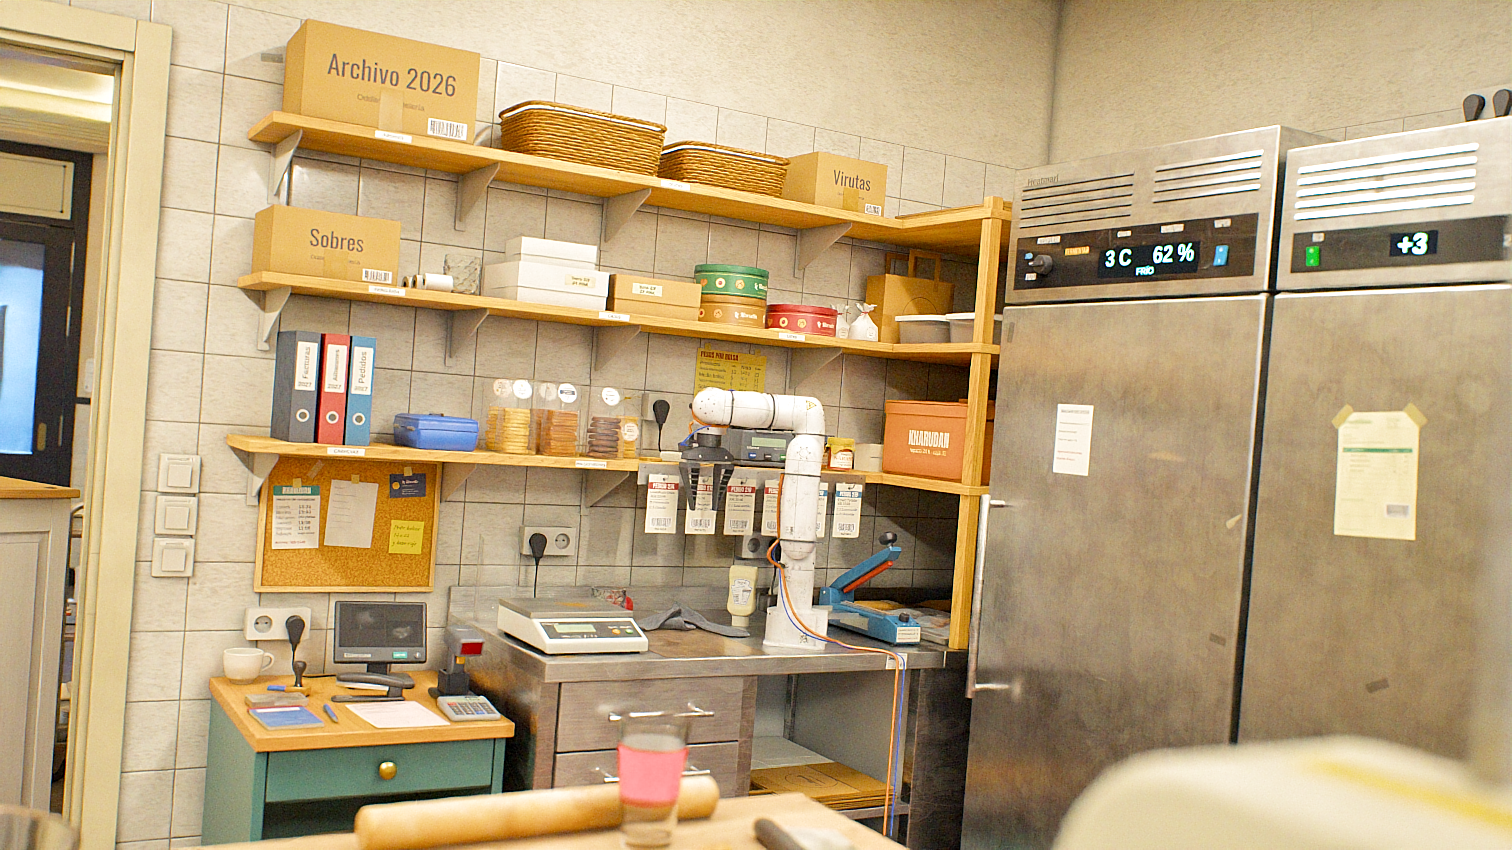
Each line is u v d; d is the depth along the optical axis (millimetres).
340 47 2771
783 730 3687
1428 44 3046
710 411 3053
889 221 3473
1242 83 3486
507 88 3219
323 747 2548
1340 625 2324
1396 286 2306
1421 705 2189
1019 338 3070
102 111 8228
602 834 1636
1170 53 3703
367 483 3084
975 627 3055
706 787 1724
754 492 3288
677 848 1606
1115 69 3878
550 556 3339
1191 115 3626
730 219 3548
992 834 3051
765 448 3343
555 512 3339
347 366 2824
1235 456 2535
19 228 8411
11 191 8367
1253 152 2544
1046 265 2985
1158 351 2712
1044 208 3029
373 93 2808
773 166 3321
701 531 3219
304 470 3012
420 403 3154
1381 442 2277
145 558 2869
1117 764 2742
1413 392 2233
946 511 3967
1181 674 2615
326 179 3018
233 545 2958
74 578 8593
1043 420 2987
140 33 2798
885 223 3467
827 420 3736
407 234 3116
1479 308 2145
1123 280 2808
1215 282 2604
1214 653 2550
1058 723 2893
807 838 1658
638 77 3394
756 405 3049
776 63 3596
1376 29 3161
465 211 3140
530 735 2730
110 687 2835
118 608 2835
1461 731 2130
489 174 3011
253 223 2944
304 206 2997
